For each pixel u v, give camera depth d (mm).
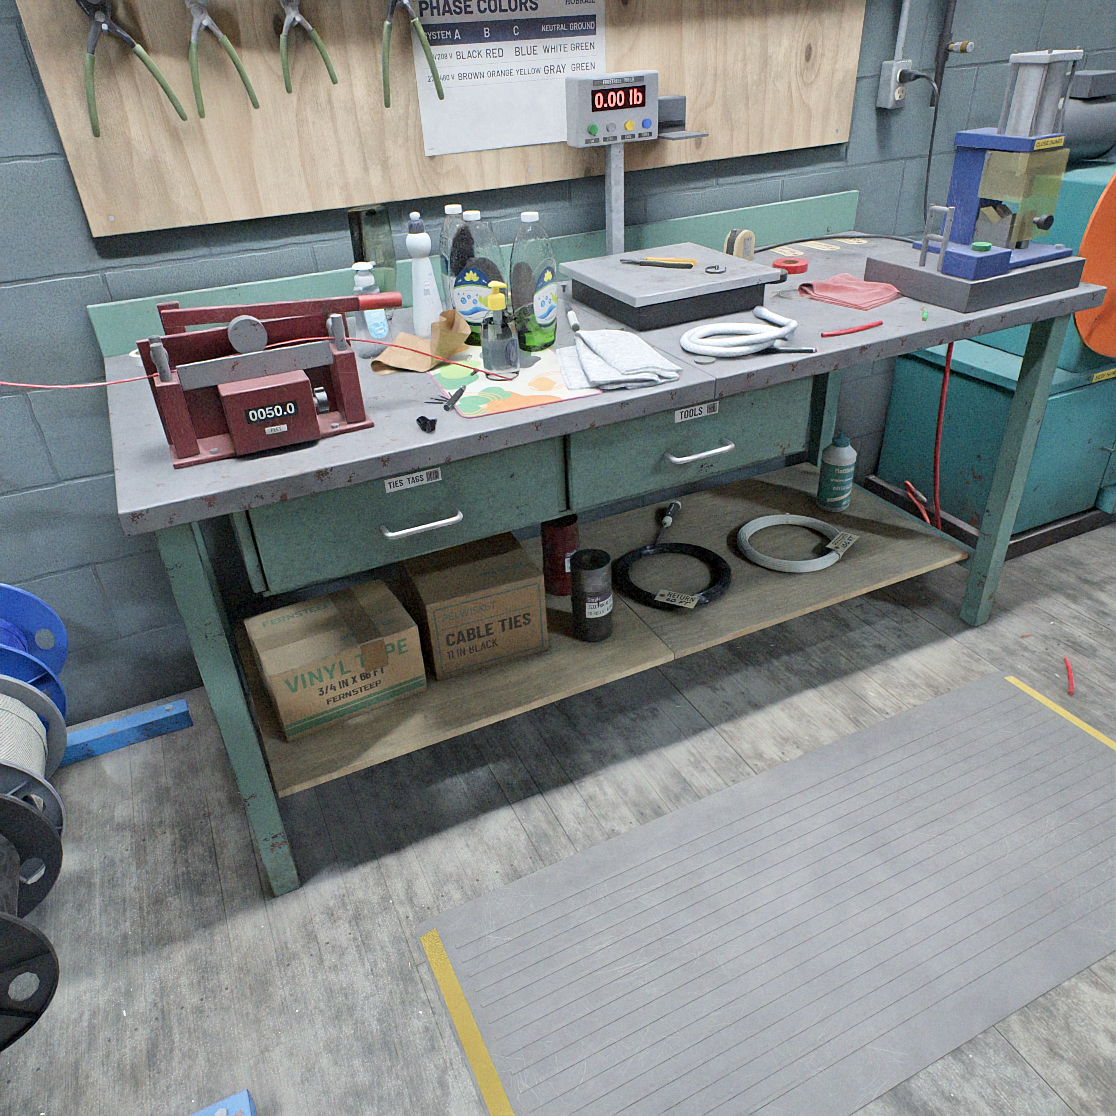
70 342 1729
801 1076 1320
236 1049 1413
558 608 2071
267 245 1798
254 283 1795
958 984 1430
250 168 1703
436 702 1803
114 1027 1457
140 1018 1467
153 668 2127
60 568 1923
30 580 1908
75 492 1863
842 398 2690
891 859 1642
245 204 1728
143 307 1728
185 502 1191
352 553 1362
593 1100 1304
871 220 2423
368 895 1647
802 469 2631
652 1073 1334
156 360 1204
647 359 1484
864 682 2091
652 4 1885
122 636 2056
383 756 1685
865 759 1859
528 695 1807
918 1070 1331
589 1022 1405
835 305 1796
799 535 2302
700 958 1489
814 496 2482
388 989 1485
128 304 1714
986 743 1884
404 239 1908
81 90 1541
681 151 2067
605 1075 1335
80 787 1929
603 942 1524
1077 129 2179
